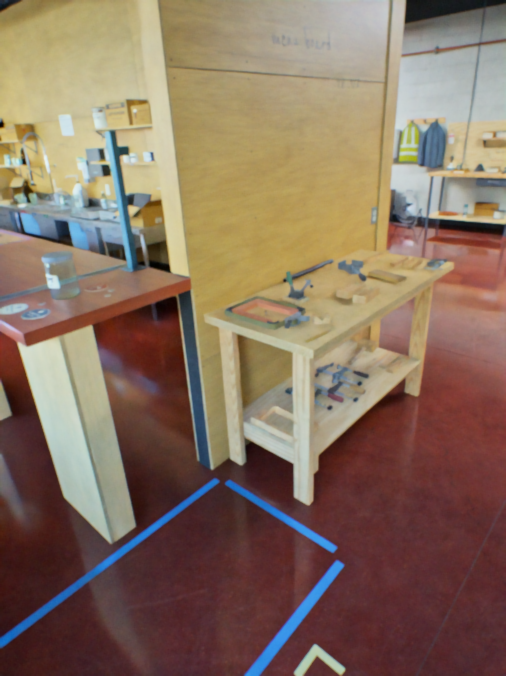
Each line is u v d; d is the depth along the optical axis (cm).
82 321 162.3
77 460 191.6
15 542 204.4
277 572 184.1
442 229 746.9
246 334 190.9
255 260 224.2
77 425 175.7
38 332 151.3
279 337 179.8
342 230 277.8
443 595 171.8
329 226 266.0
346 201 272.9
